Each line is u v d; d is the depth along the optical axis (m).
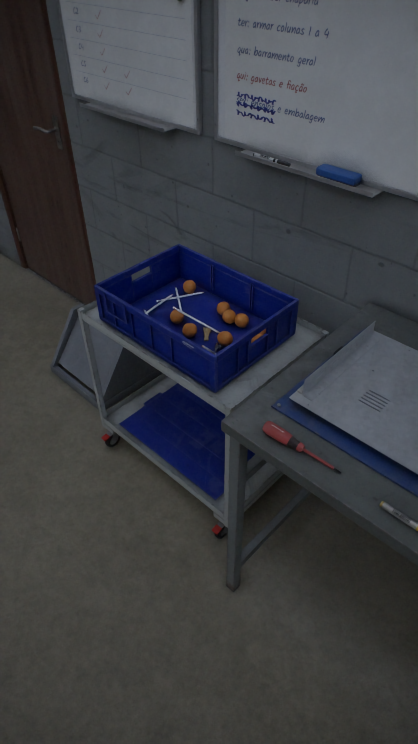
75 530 2.014
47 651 1.685
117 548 1.955
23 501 2.114
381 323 1.574
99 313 1.830
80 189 2.541
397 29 1.228
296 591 1.827
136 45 1.817
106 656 1.673
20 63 2.398
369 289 1.659
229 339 1.692
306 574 1.874
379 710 1.555
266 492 2.138
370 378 1.343
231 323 1.802
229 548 1.663
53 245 3.070
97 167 2.354
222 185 1.878
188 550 1.947
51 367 2.684
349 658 1.663
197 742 1.498
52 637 1.718
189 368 1.607
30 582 1.859
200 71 1.690
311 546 1.956
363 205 1.529
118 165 2.240
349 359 1.397
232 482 1.429
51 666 1.652
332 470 1.164
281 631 1.726
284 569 1.888
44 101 2.415
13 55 2.405
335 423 1.226
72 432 2.392
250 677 1.624
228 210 1.918
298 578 1.863
